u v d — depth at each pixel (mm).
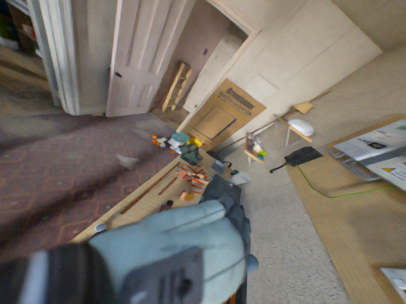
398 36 961
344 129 716
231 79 1629
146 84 1757
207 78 2966
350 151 496
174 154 1951
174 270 60
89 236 380
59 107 1459
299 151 704
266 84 1553
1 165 876
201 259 68
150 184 609
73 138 1284
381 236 312
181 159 867
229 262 76
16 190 830
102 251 56
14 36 1864
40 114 1281
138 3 982
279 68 1421
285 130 1313
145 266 55
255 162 1201
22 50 1813
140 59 1386
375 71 979
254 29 1275
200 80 3031
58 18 840
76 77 1175
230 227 91
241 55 1445
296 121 852
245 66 1500
